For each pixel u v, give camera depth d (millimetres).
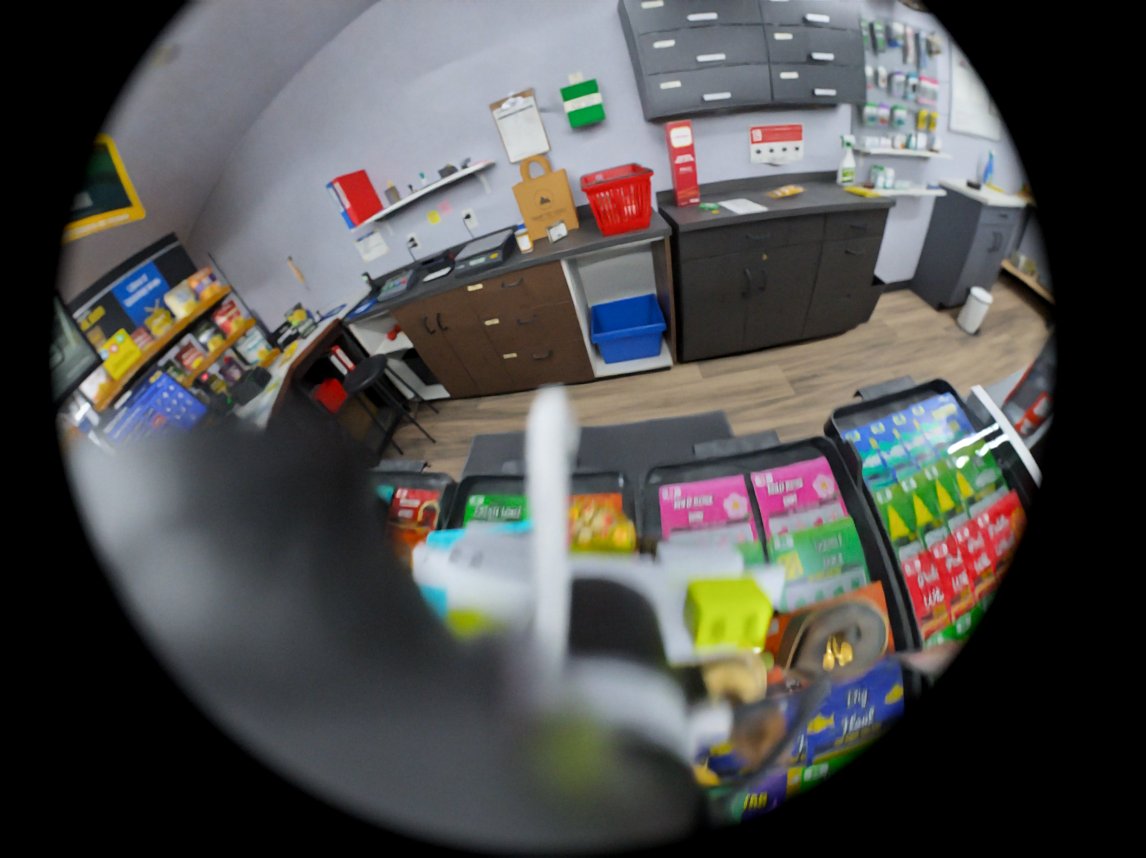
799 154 1060
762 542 228
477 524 341
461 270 1328
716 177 1257
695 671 57
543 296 1357
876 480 201
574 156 1296
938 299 1066
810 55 639
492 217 1551
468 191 1457
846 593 147
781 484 253
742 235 1066
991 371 638
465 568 107
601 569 99
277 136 1177
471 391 1892
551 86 1078
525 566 113
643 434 1390
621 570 98
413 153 1319
